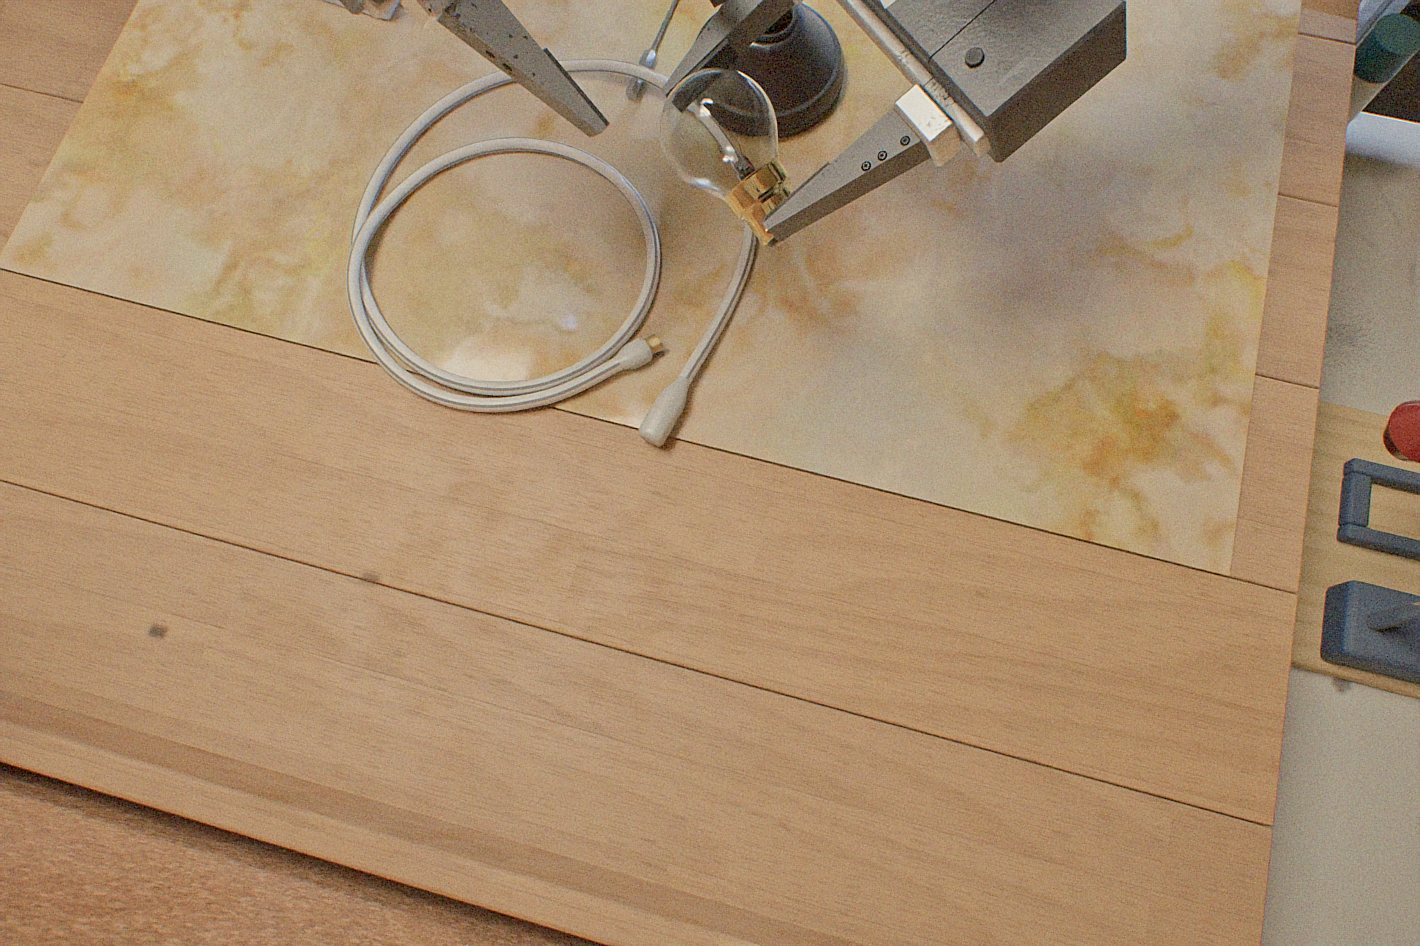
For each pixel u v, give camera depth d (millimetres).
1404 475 560
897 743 400
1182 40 497
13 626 422
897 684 407
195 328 462
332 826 329
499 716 407
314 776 401
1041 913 381
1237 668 407
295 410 449
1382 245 630
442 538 430
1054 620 414
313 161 486
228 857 328
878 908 382
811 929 379
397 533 431
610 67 486
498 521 432
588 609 419
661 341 453
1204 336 449
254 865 327
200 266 469
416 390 444
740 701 407
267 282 466
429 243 471
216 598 424
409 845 327
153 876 282
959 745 400
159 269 469
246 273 468
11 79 506
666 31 505
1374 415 583
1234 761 396
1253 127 481
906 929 380
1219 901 381
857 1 341
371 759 403
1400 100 1538
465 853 333
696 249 467
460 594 422
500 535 430
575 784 398
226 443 445
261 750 405
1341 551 559
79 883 257
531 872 332
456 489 436
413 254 469
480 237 471
